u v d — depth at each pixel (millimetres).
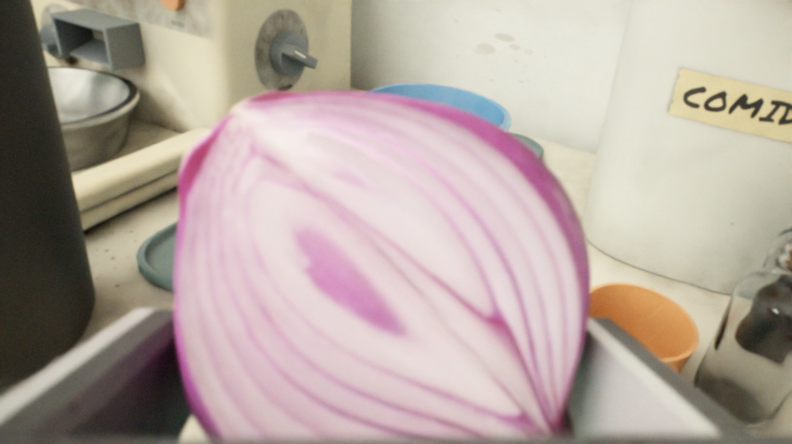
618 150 355
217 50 384
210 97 401
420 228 91
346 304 91
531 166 82
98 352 78
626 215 364
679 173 336
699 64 304
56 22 392
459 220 87
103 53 405
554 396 93
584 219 407
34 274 220
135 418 77
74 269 241
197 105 409
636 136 341
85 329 258
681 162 332
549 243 83
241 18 389
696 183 335
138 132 421
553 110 562
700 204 340
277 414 79
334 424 82
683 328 285
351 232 97
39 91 206
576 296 84
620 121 349
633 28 330
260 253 88
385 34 598
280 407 80
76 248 241
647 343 306
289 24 436
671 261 365
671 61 311
